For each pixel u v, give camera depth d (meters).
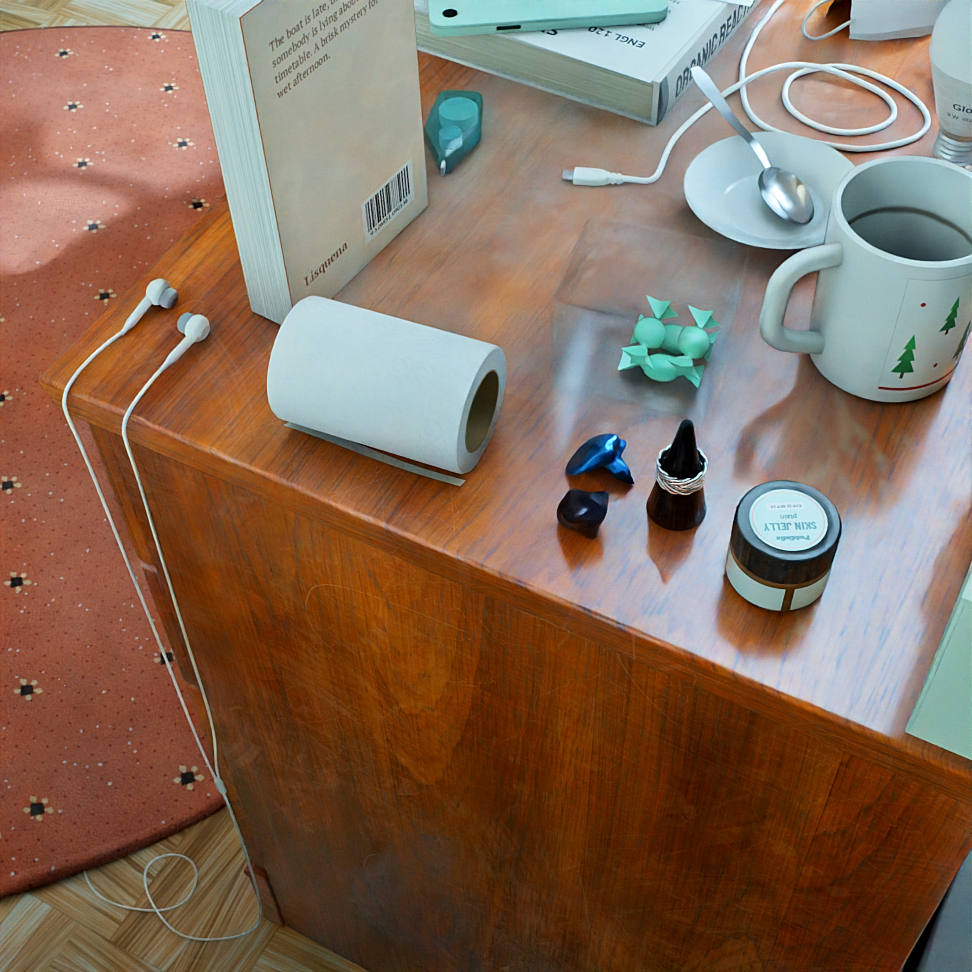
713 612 0.623
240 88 0.629
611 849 0.818
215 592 0.836
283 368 0.658
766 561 0.596
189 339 0.730
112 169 2.026
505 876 0.933
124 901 1.322
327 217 0.721
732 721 0.649
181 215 1.955
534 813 0.835
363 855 1.046
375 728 0.863
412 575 0.701
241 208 0.693
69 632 1.512
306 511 0.687
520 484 0.673
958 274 0.630
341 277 0.758
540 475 0.677
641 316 0.731
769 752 0.652
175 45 2.226
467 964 1.112
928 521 0.653
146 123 2.095
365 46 0.685
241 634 0.862
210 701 0.973
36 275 1.883
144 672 1.477
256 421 0.704
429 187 0.819
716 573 0.637
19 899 1.326
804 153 0.810
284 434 0.698
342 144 0.705
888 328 0.659
